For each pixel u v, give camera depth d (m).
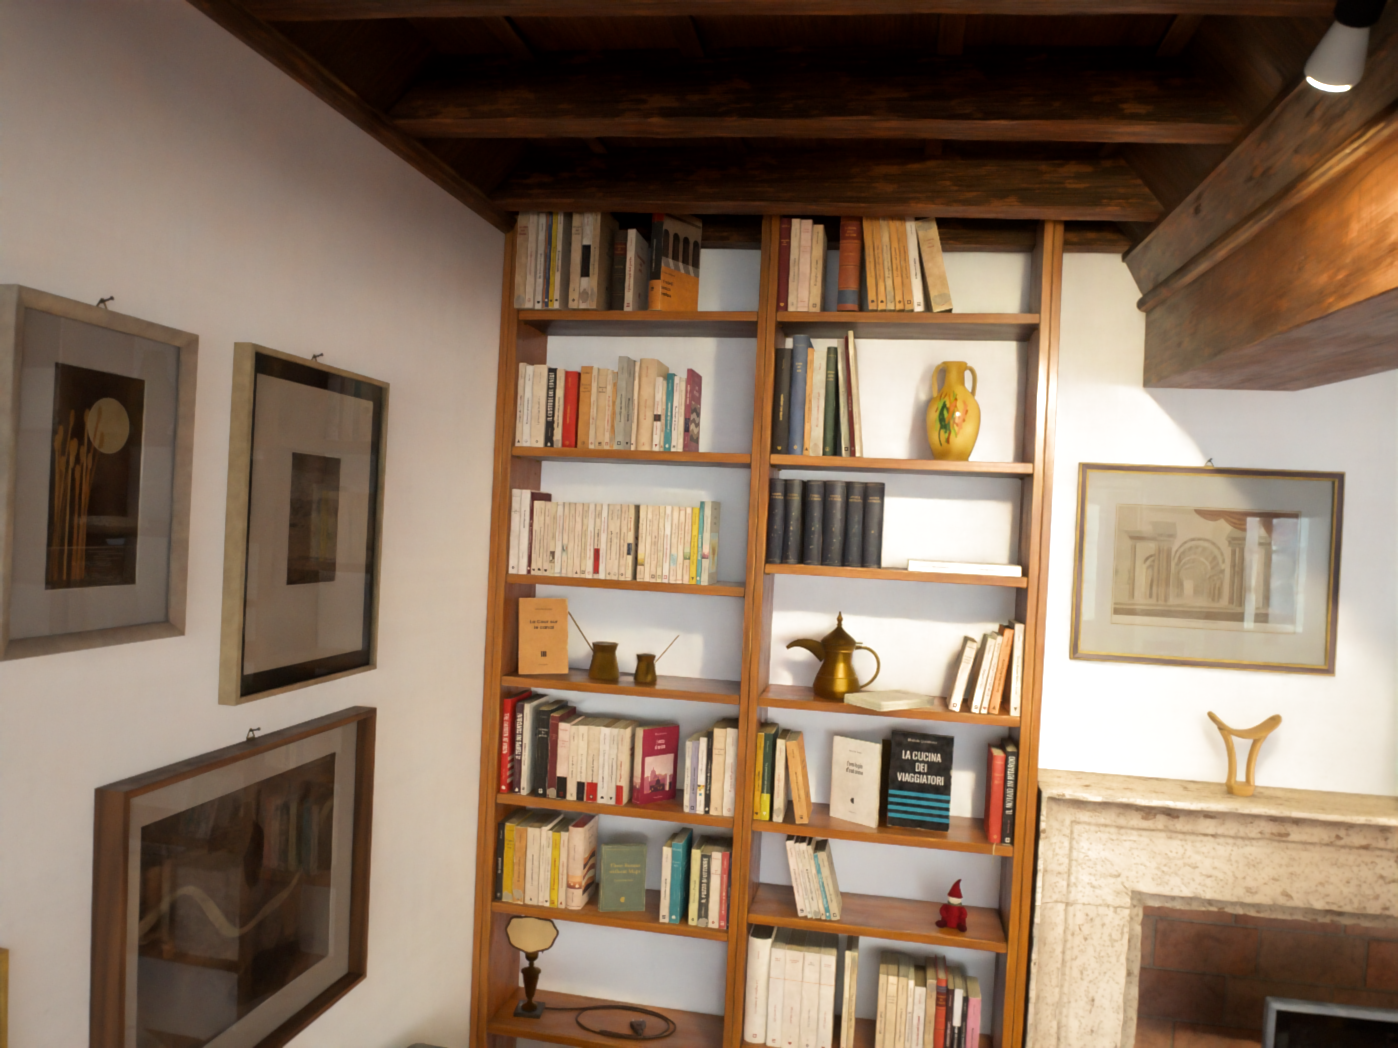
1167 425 2.205
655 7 1.220
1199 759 2.188
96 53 1.112
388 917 1.899
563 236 2.250
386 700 1.858
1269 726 2.064
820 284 2.156
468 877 2.267
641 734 2.260
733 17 1.484
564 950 2.475
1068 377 2.247
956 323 2.107
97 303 1.136
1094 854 2.069
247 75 1.375
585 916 2.249
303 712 1.592
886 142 1.949
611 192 2.090
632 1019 2.354
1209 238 1.709
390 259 1.794
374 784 1.827
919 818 2.171
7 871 1.048
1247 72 1.327
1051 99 1.482
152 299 1.223
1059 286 2.052
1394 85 1.047
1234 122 1.429
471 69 1.680
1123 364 2.224
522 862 2.295
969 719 2.088
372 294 1.739
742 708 2.178
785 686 2.339
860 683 2.335
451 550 2.104
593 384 2.268
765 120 1.575
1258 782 2.163
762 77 1.573
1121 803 2.035
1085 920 2.072
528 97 1.657
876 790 2.168
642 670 2.307
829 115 1.551
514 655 2.370
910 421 2.316
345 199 1.638
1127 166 1.888
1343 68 0.891
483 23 1.565
